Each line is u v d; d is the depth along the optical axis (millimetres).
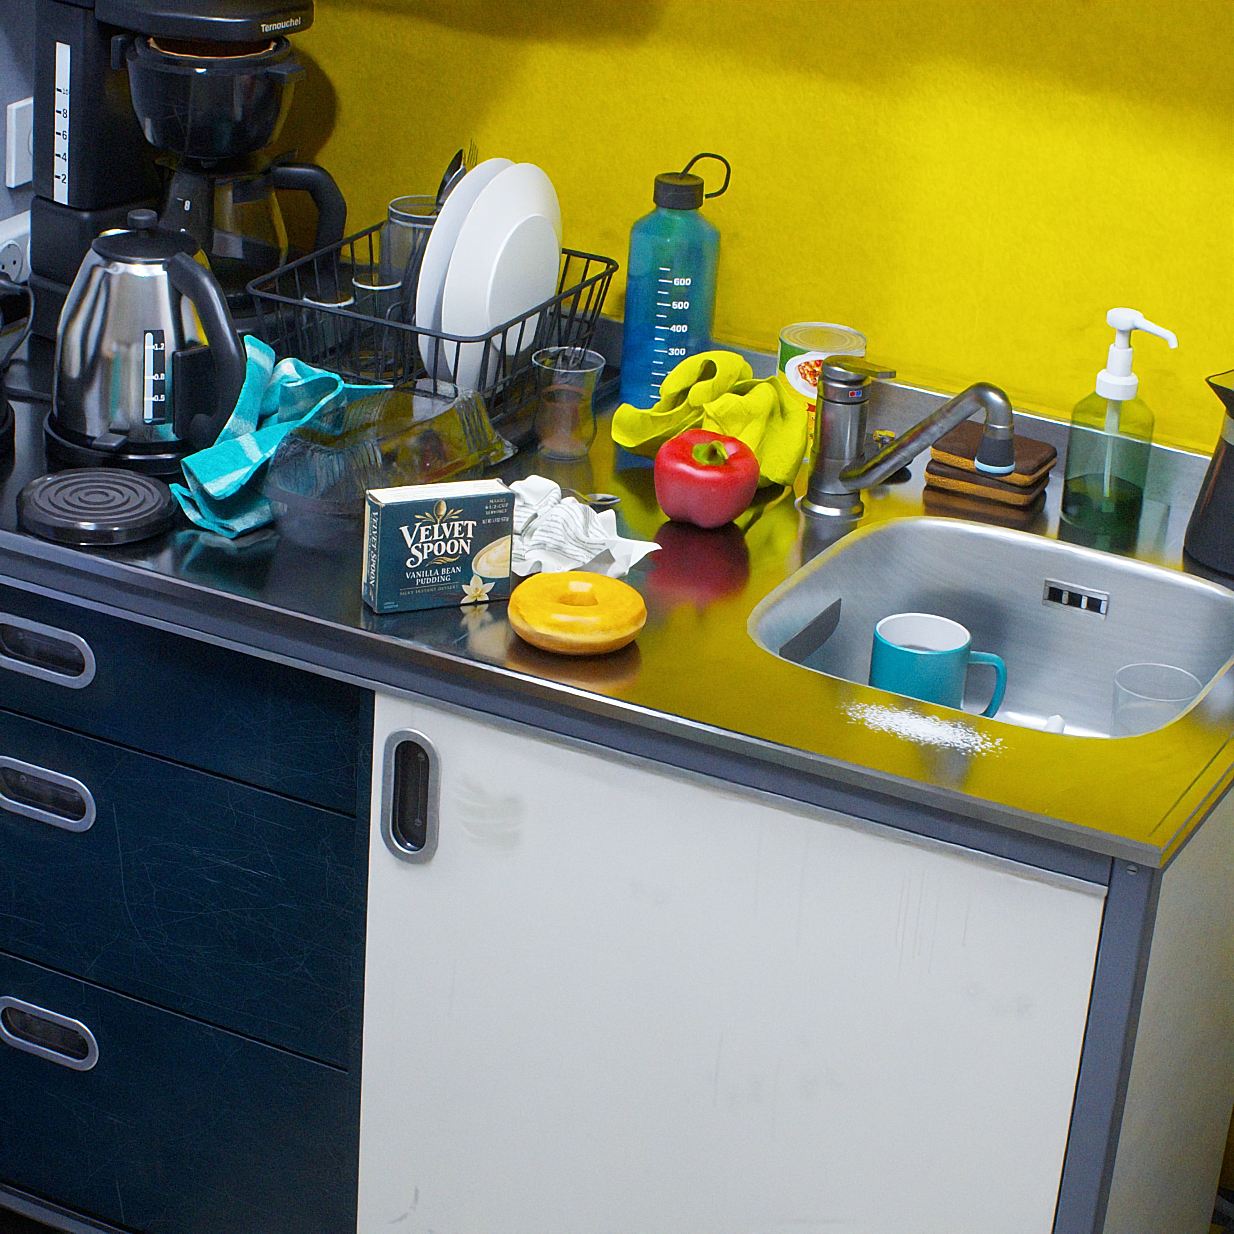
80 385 2706
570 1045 2523
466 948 2537
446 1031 2575
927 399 2888
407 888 2543
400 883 2545
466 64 3024
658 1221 2544
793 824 2361
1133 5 2711
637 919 2453
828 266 2927
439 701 2462
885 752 2336
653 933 2451
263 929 2655
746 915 2407
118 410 2700
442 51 3031
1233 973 2725
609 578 2497
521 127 3021
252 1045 2705
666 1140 2513
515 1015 2538
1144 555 2707
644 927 2452
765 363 2950
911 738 2359
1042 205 2813
